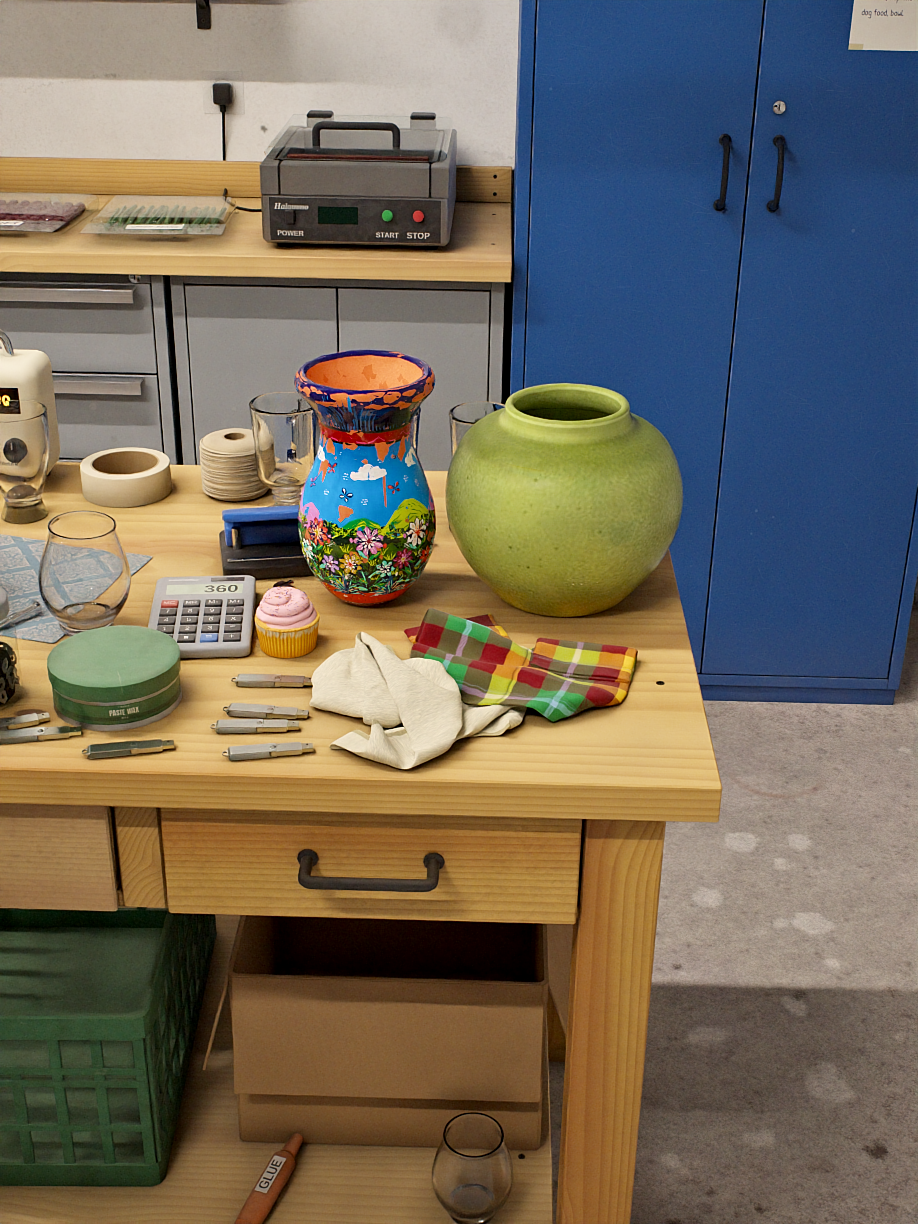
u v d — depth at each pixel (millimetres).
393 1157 1731
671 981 2367
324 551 1509
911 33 2549
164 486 1811
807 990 2353
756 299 2758
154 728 1350
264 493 1822
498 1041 1652
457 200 3116
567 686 1387
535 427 1477
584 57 2580
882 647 3067
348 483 1484
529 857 1344
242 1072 1669
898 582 3002
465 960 1995
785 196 2675
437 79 3034
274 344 2817
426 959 1996
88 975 1989
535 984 1634
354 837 1339
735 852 2671
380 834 1337
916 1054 2231
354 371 1535
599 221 2702
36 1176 1677
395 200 2689
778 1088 2166
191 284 2774
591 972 1409
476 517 1489
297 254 2712
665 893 2564
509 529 1468
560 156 2654
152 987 1620
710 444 2883
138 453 1852
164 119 3082
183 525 1746
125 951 2033
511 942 1980
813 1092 2160
